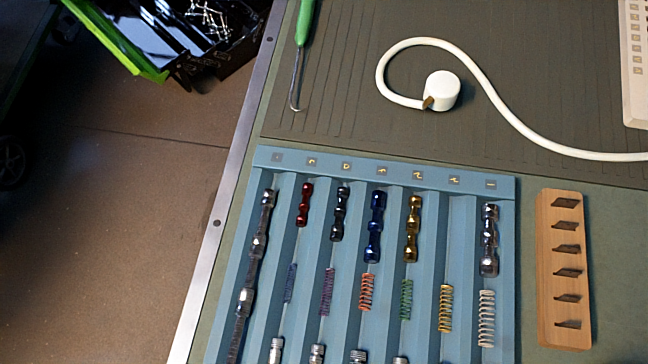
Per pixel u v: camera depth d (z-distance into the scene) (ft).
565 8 1.677
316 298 1.268
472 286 1.259
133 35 4.817
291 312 1.257
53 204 4.635
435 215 1.343
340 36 1.654
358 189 1.382
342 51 1.625
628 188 1.398
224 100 5.076
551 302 1.223
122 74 5.255
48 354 4.061
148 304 4.211
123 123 4.993
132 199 4.633
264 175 1.418
